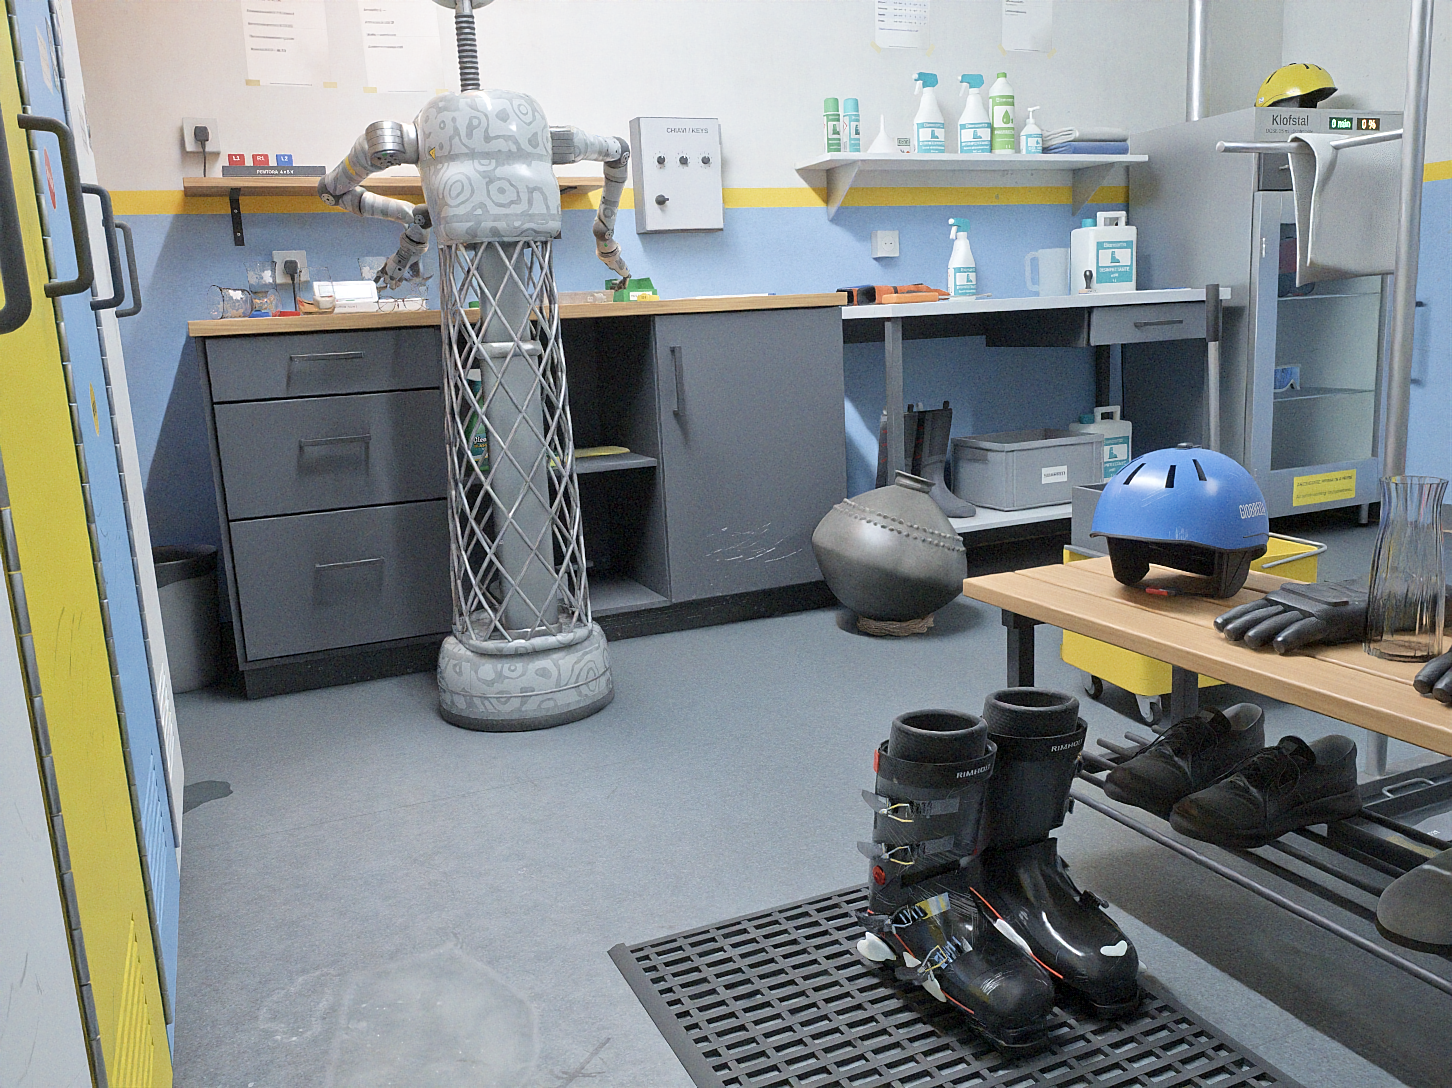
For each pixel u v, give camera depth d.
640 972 1.585
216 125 3.054
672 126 3.493
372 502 2.880
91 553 1.189
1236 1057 1.348
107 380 1.609
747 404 3.243
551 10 3.389
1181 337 3.766
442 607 2.991
